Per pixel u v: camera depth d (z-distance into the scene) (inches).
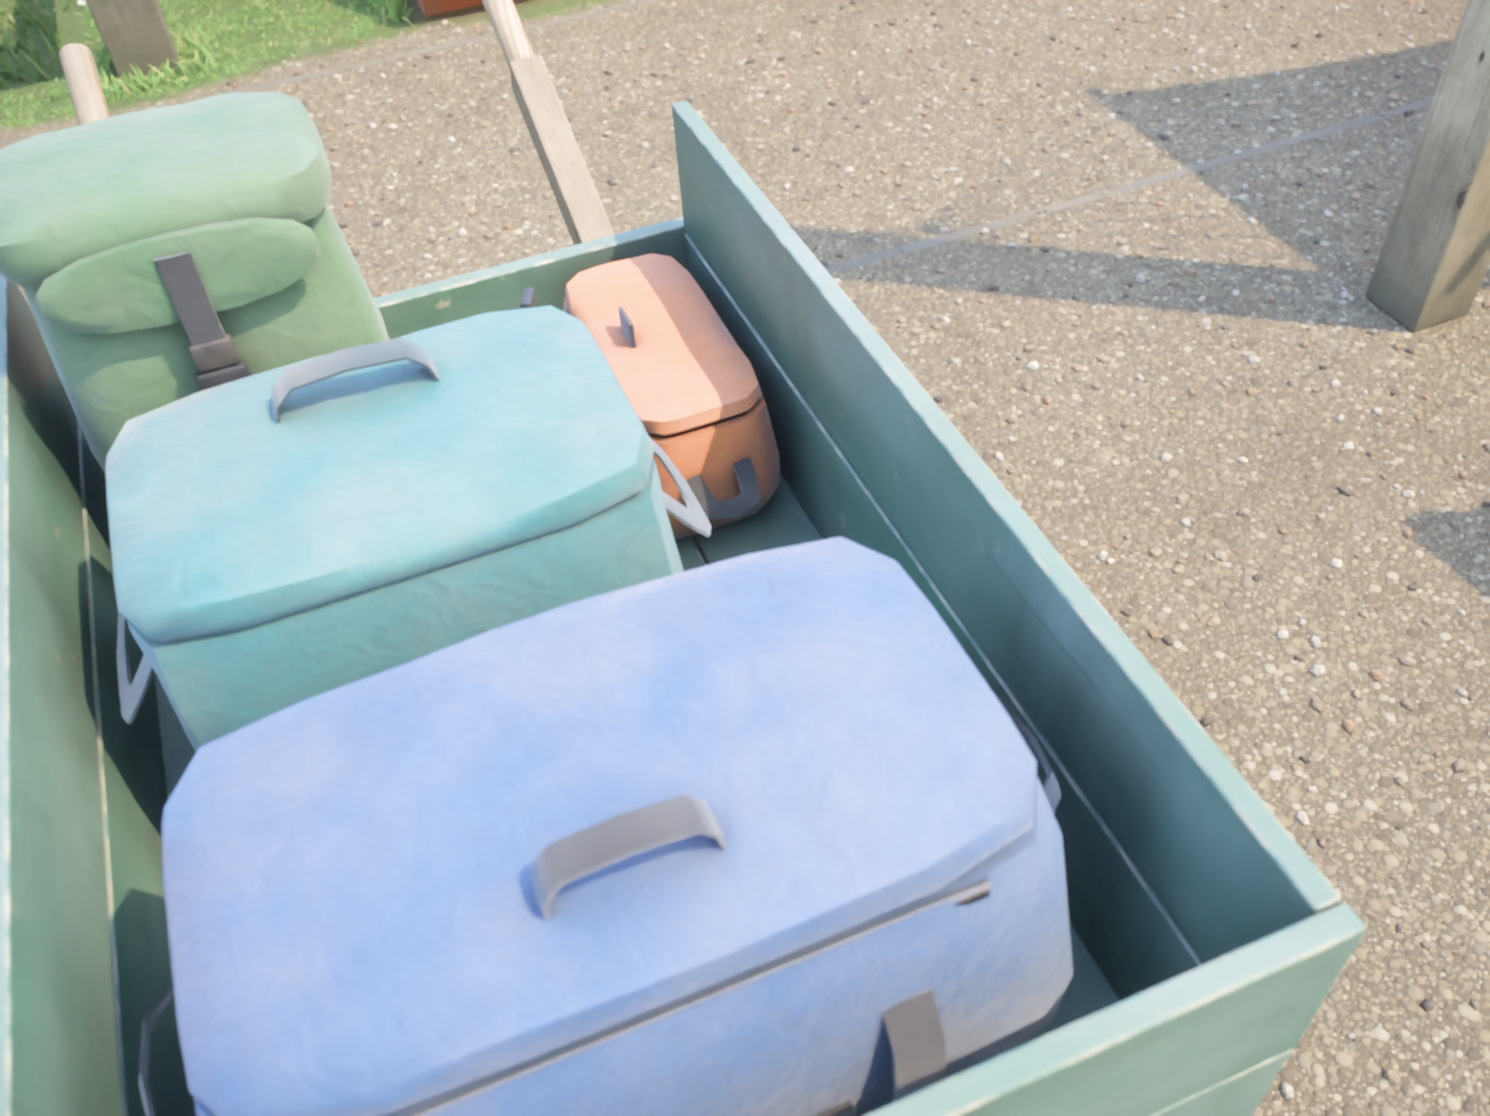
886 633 25.24
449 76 99.27
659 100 94.77
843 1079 23.72
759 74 96.78
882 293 76.55
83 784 29.38
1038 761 30.84
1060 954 25.11
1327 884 22.05
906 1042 23.24
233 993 20.73
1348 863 49.26
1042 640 28.57
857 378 34.32
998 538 29.07
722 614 25.57
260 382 32.35
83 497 38.08
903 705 23.91
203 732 29.60
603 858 20.84
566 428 30.37
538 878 21.11
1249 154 85.14
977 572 30.80
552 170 53.12
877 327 74.27
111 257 31.30
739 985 21.49
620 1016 20.66
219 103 34.58
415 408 31.20
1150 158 85.52
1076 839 30.17
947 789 22.60
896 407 32.37
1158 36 97.63
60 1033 23.50
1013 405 68.87
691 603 25.84
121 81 99.82
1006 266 77.80
